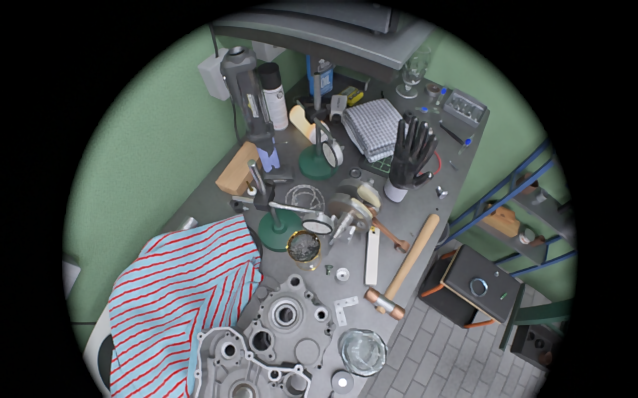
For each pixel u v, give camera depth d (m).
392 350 1.334
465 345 1.332
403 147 0.477
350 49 0.312
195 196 0.628
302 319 0.371
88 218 0.397
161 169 0.508
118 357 0.418
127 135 0.390
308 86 0.702
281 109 0.624
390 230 0.591
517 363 1.283
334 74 0.741
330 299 0.541
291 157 0.662
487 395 1.237
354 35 0.314
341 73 0.773
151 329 0.445
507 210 1.000
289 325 0.375
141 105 0.379
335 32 0.317
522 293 1.368
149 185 0.501
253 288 0.487
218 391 0.352
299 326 0.369
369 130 0.608
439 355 1.320
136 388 0.400
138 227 0.531
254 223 0.601
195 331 0.454
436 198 0.618
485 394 1.240
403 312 0.500
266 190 0.405
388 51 0.300
